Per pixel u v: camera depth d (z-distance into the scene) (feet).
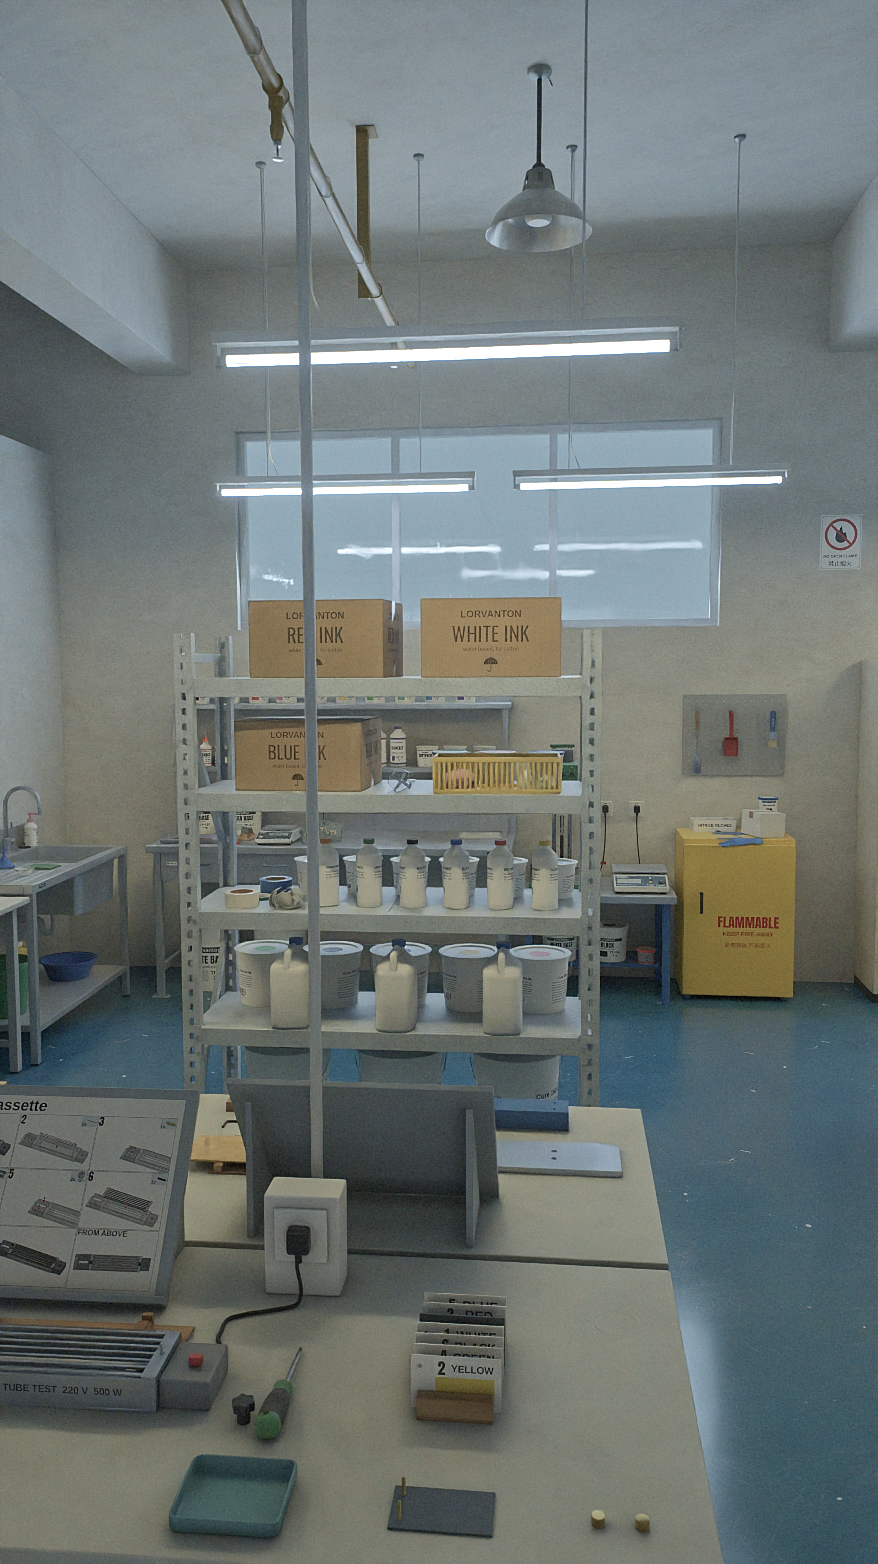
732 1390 10.141
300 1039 13.275
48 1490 4.816
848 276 20.336
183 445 23.211
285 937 22.100
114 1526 4.614
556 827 23.123
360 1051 13.769
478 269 22.298
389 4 13.804
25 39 14.588
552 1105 8.482
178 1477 4.875
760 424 22.012
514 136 17.185
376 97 16.001
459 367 22.502
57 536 23.656
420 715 23.205
